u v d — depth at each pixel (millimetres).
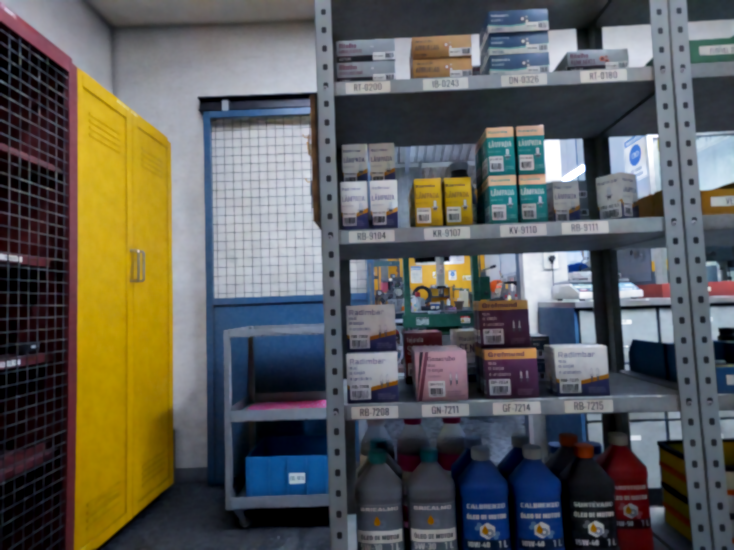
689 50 904
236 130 2666
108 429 1900
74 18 2446
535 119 1073
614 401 866
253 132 2736
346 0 1084
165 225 2467
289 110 2654
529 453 894
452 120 1059
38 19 2185
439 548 872
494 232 891
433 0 1095
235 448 2549
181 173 2729
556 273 2646
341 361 878
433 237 893
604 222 888
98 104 1918
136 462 2092
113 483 1924
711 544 844
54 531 1557
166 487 2366
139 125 2229
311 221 2695
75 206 1706
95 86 1893
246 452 2546
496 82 910
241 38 2774
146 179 2285
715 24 2721
